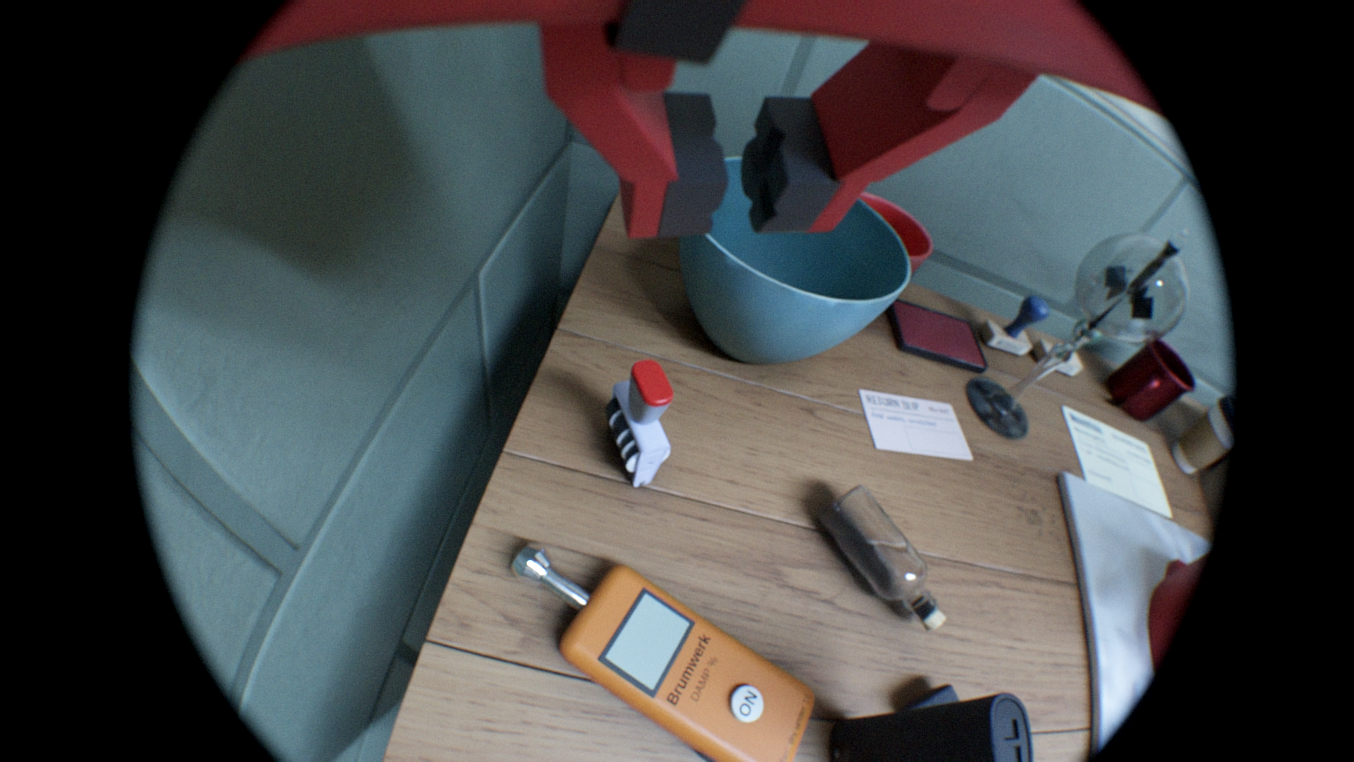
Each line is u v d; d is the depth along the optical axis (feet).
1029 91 1.330
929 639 1.007
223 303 0.426
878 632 0.990
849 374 1.473
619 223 1.644
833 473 1.222
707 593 0.955
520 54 0.982
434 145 0.763
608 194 1.831
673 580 0.954
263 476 0.552
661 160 0.207
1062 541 1.283
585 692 0.793
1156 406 1.711
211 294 0.406
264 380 0.519
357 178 0.591
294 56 0.407
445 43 0.684
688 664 0.784
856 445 1.301
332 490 0.734
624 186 0.259
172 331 0.365
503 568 0.884
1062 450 1.535
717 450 1.173
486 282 1.224
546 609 0.860
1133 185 1.462
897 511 1.201
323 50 0.446
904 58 0.212
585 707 0.778
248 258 0.445
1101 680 0.993
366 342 0.734
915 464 1.315
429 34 0.633
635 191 0.227
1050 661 1.037
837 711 0.871
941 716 0.607
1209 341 1.862
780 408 1.312
